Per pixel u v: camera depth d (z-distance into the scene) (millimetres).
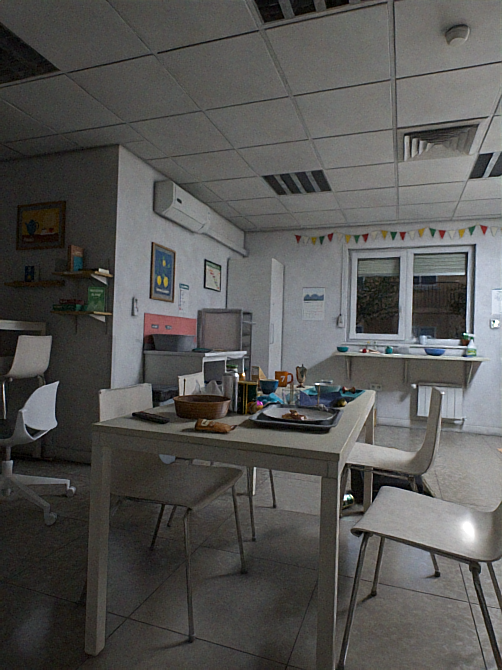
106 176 3448
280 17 2040
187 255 4532
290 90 2621
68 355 3534
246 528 2349
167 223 4134
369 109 2793
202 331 4749
